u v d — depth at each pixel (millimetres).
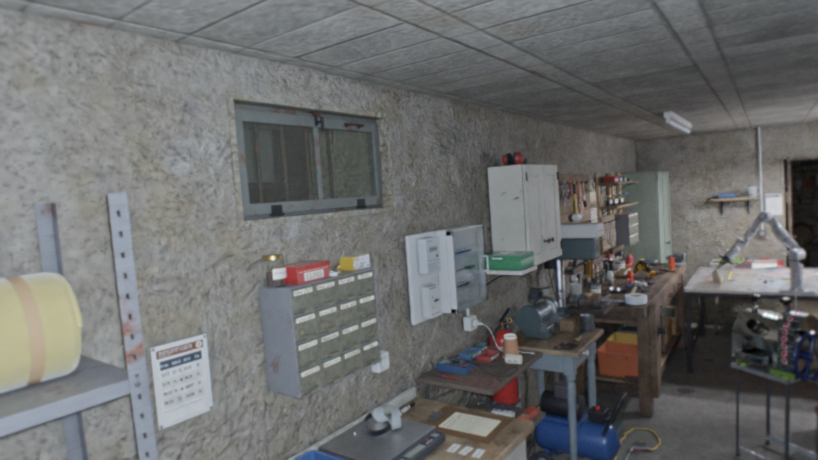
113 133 1342
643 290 4152
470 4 1371
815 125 5306
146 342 1406
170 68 1473
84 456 1237
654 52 2011
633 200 5669
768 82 2820
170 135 1477
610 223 5159
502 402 2945
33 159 1186
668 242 5808
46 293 959
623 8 1473
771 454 3129
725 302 5974
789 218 5557
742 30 1759
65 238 1242
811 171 9245
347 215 2074
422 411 2233
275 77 1786
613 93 2899
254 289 1702
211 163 1578
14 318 897
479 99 2818
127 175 1367
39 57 1193
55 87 1225
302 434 1854
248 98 1691
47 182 1211
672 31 1733
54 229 1201
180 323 1486
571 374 2929
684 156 6093
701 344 5365
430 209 2581
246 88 1687
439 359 2618
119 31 1351
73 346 974
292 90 1849
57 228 1189
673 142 6150
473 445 1894
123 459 1342
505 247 3052
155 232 1427
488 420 2086
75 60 1266
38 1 1118
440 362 2519
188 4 1222
